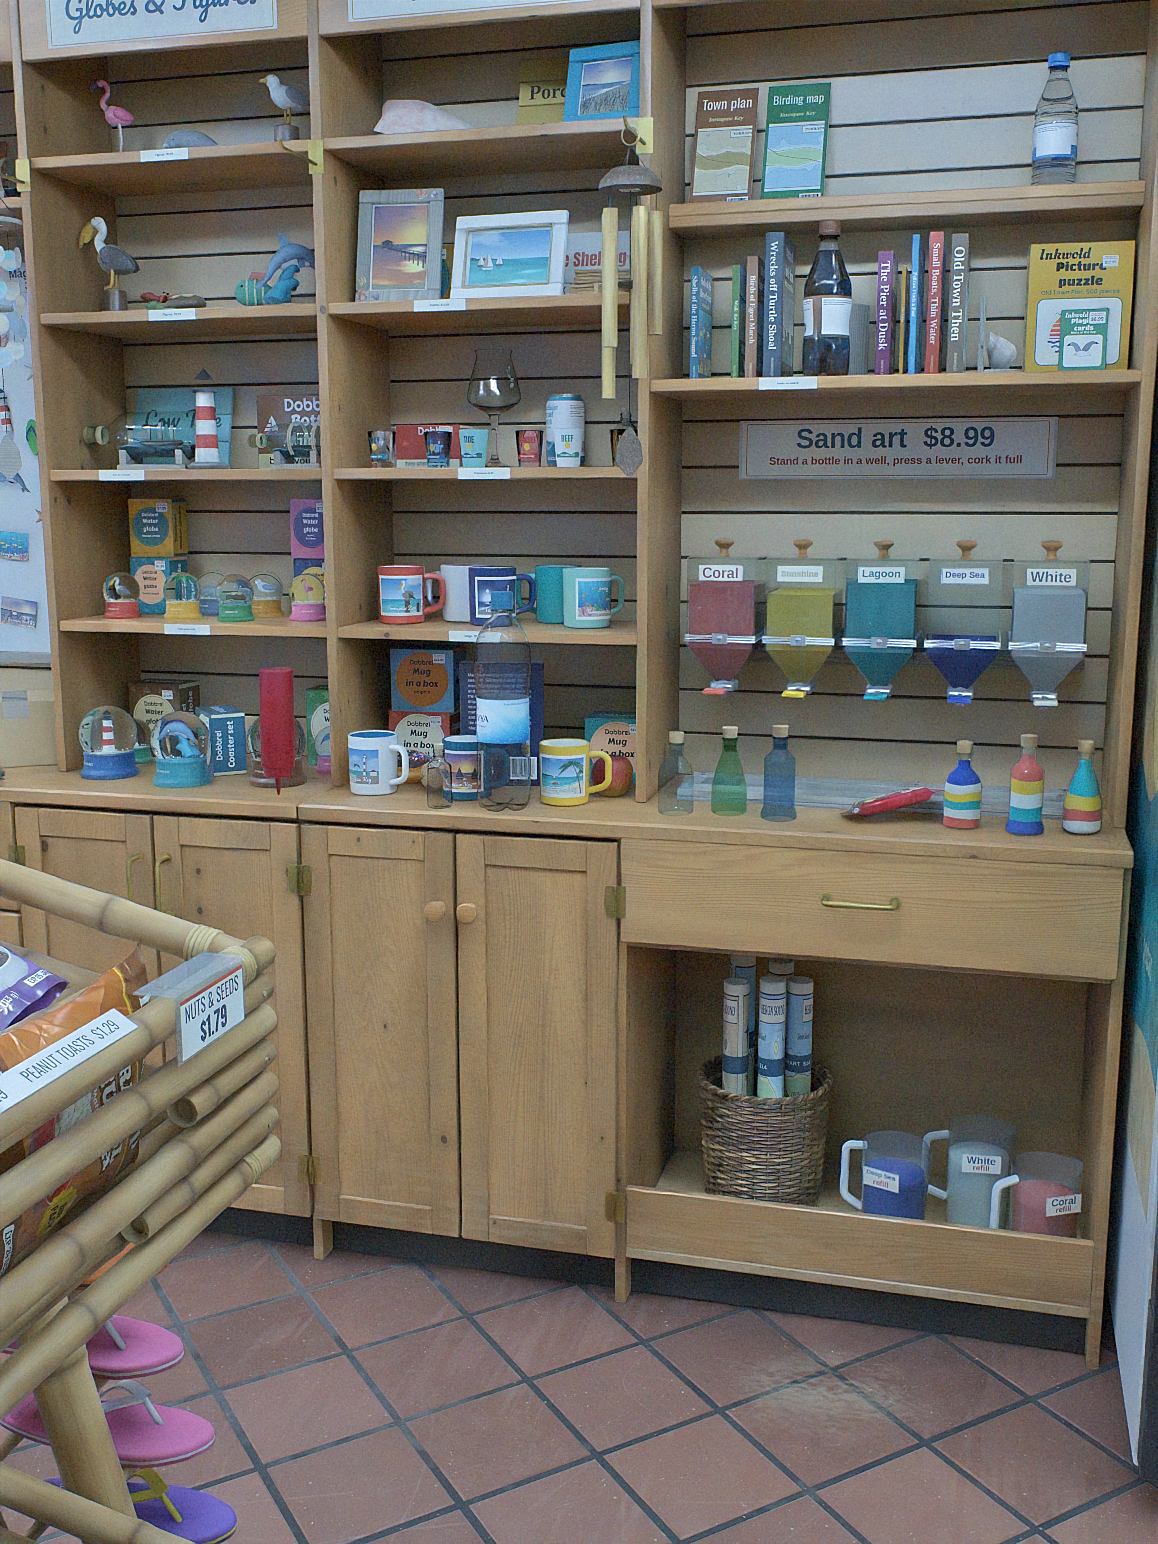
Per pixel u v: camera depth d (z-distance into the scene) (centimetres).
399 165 247.1
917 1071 262.5
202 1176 112.7
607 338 215.6
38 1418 149.2
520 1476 199.5
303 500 266.1
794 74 239.4
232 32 236.1
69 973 124.8
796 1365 224.8
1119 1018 213.7
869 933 219.0
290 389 271.0
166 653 286.9
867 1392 218.2
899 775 254.4
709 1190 250.7
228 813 243.1
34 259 251.8
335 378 244.2
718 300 248.6
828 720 255.9
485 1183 242.7
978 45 231.7
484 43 251.3
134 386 279.4
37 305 253.1
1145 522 213.6
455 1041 239.9
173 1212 108.6
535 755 252.9
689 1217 236.5
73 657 267.8
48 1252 94.4
